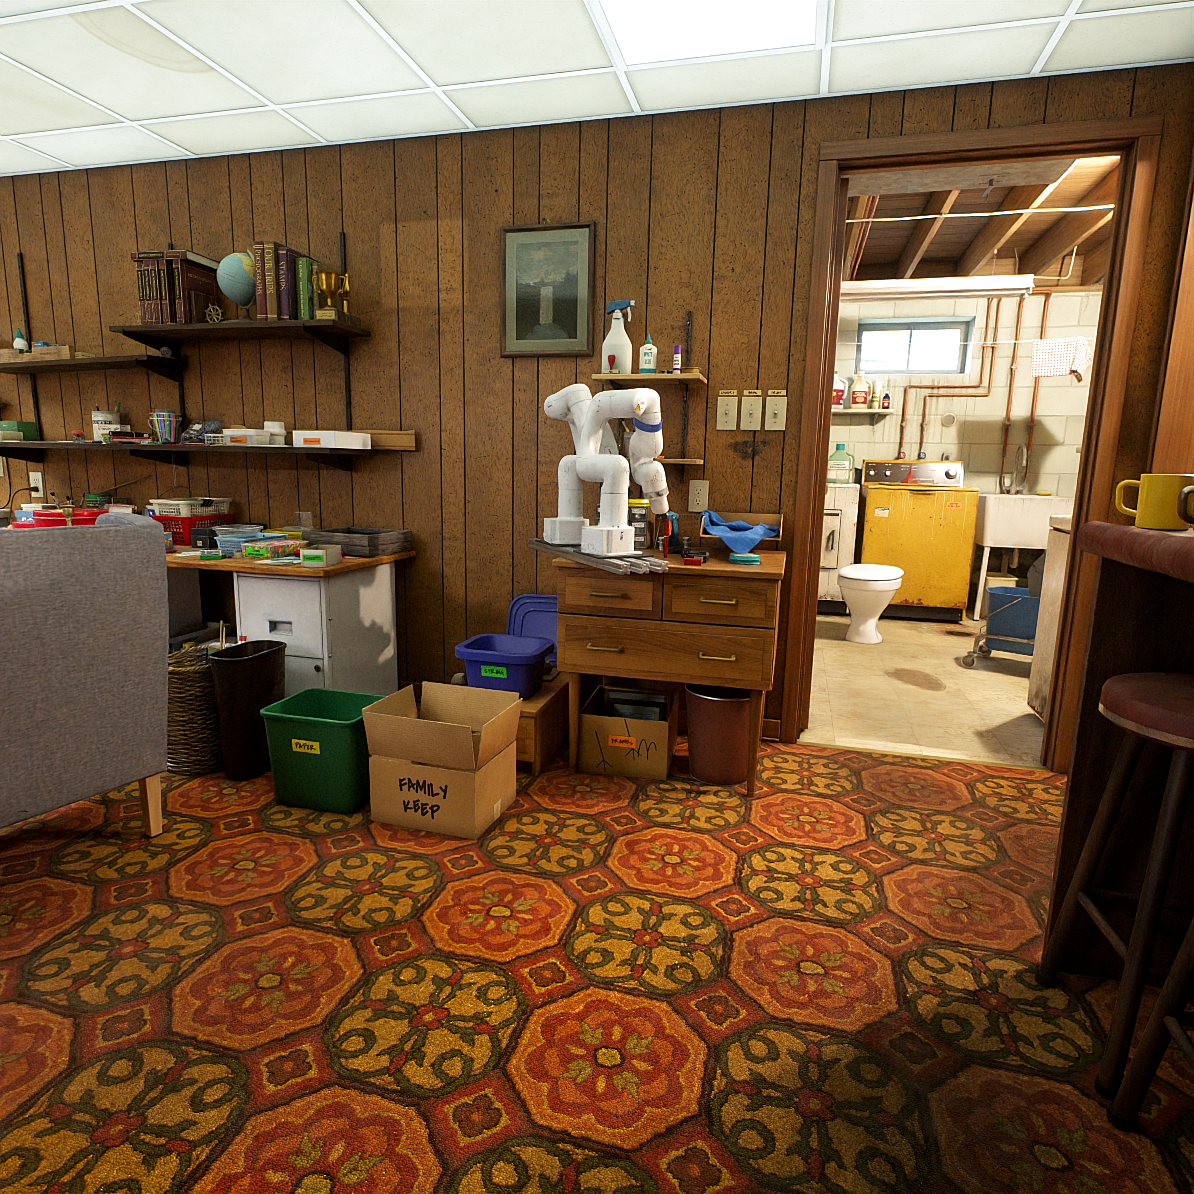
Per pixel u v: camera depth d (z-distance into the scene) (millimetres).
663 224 2602
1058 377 5267
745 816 2191
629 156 2593
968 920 1707
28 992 1413
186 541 3004
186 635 3042
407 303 2889
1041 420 5337
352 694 2331
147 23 2088
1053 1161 1113
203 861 1883
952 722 3054
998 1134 1156
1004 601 3778
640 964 1531
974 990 1476
